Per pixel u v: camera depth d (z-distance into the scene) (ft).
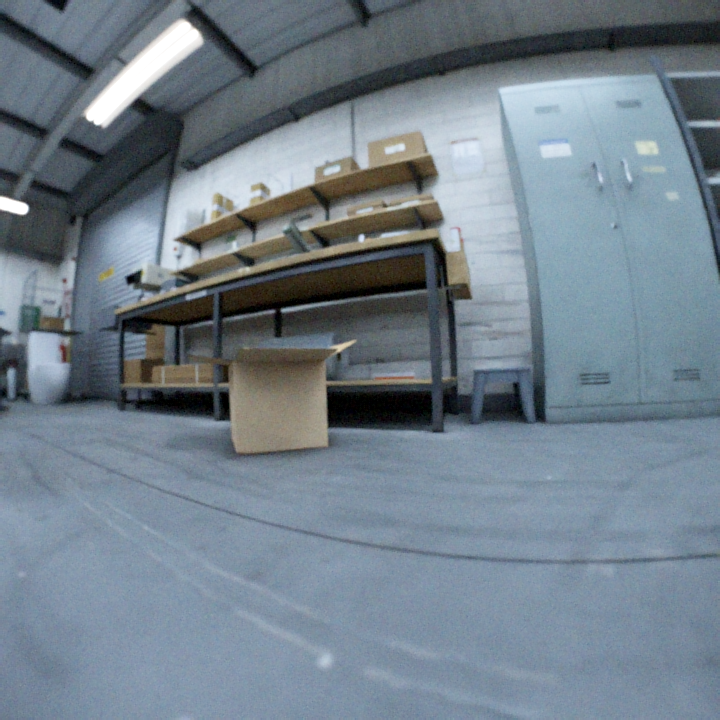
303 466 2.812
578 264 4.169
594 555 1.042
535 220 4.417
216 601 0.927
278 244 7.670
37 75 6.758
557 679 0.534
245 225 8.342
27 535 1.090
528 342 5.901
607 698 0.439
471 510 1.701
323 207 7.576
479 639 0.734
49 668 0.481
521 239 5.802
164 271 9.359
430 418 5.740
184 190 10.260
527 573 1.027
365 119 7.369
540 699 0.490
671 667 0.451
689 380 3.459
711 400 3.310
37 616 0.640
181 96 9.952
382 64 7.190
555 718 0.431
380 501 1.945
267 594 0.999
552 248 4.325
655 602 0.684
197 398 9.478
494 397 6.153
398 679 0.621
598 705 0.430
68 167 12.157
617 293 3.933
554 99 4.156
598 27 4.806
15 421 4.677
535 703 0.483
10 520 1.182
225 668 0.635
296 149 8.223
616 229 3.902
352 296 7.024
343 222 6.674
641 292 3.777
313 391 3.565
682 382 3.507
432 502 1.876
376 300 7.185
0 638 0.508
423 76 6.645
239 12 6.754
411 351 6.853
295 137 8.261
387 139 6.233
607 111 3.798
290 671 0.649
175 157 10.683
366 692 0.584
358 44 7.515
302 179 8.088
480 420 5.145
